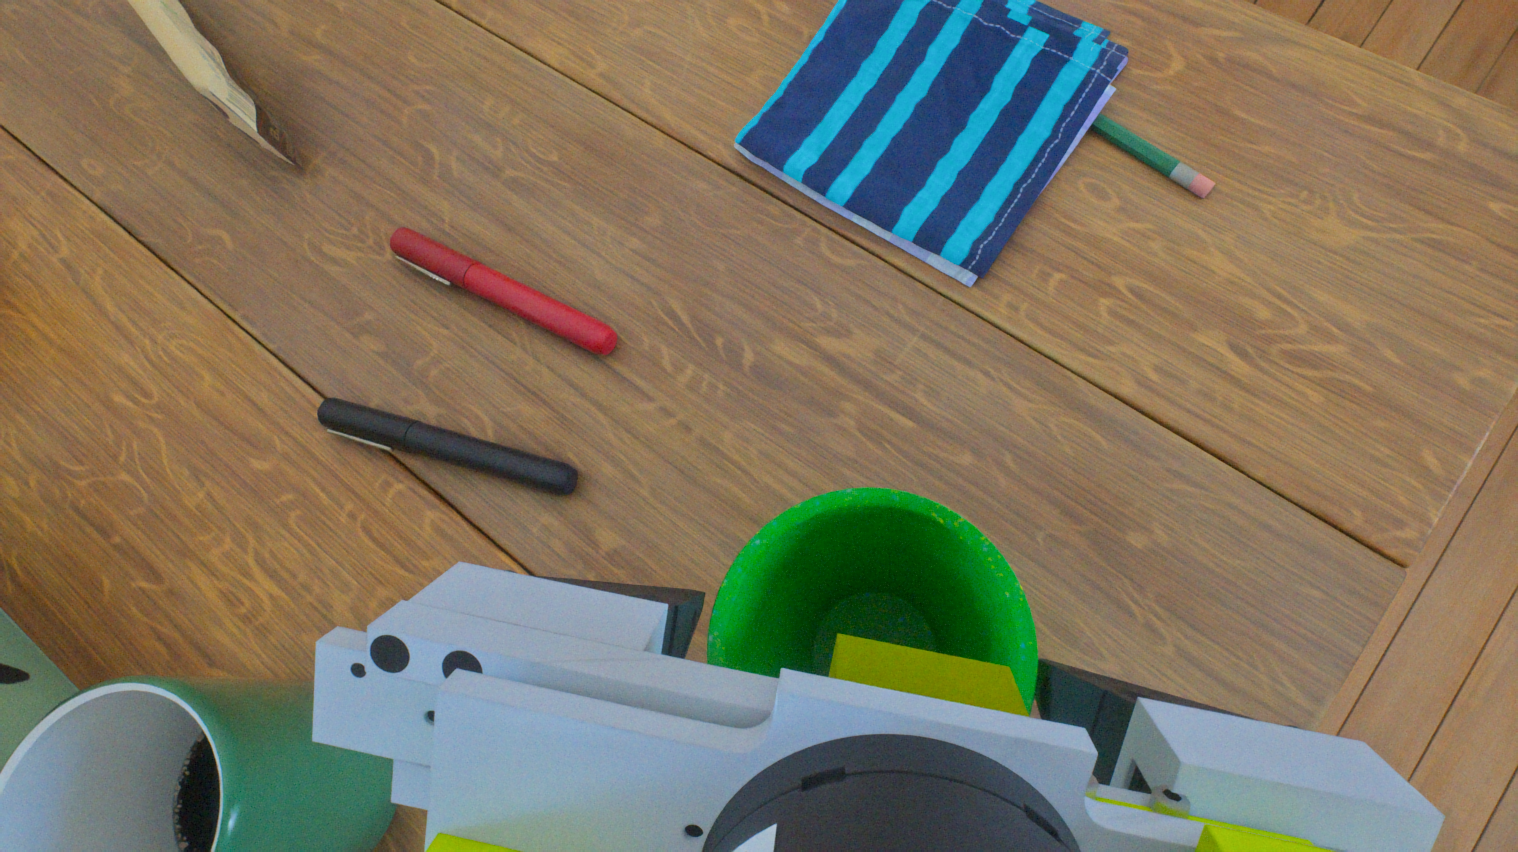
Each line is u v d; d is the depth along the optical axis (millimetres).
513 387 354
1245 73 346
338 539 346
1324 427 299
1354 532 288
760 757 109
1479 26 1140
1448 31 1145
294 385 371
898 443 322
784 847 91
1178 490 301
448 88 409
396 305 376
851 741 106
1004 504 309
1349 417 299
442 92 409
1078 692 174
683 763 111
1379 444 295
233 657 337
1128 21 362
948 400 324
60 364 394
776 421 332
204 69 357
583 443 342
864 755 102
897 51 363
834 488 320
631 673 123
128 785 274
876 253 348
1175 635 287
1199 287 322
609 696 121
